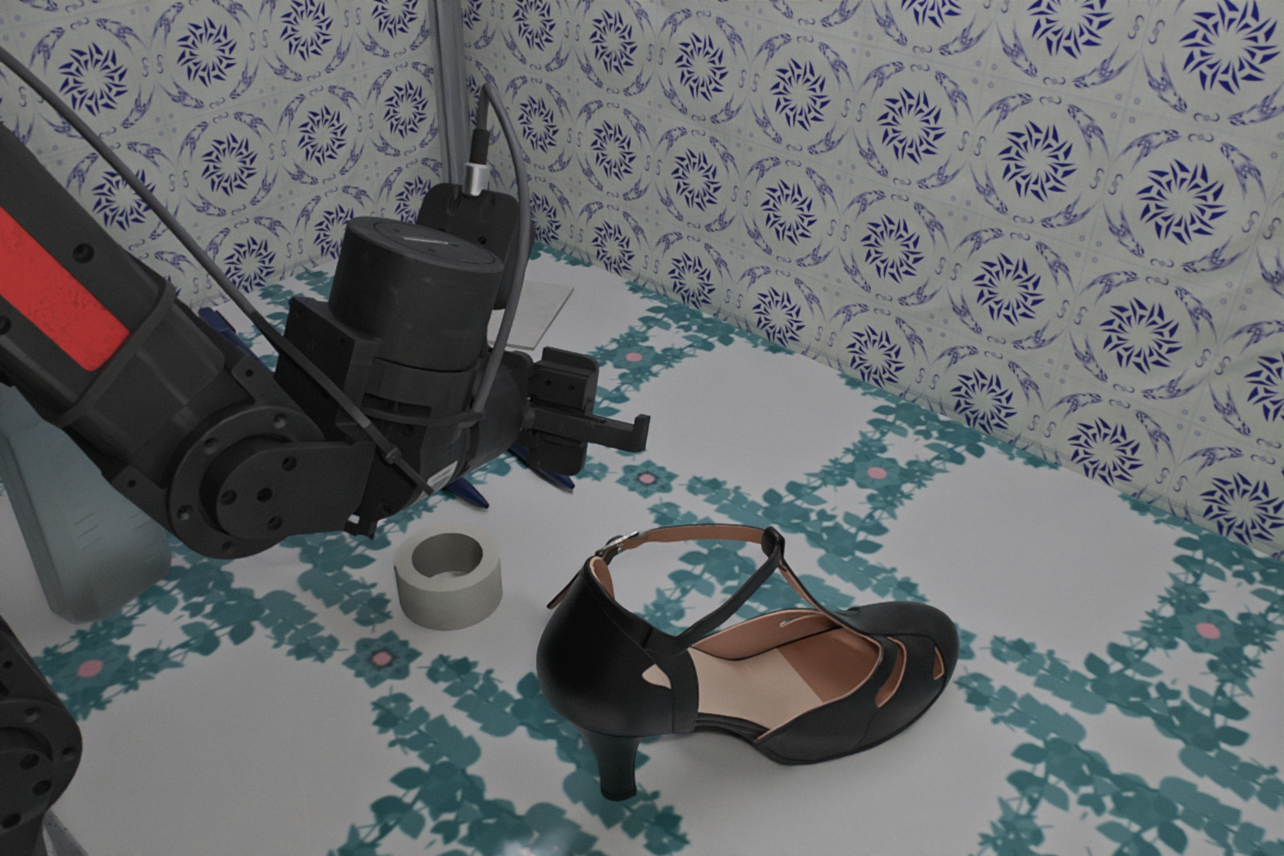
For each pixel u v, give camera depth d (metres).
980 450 0.743
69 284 0.330
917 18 0.667
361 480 0.423
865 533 0.673
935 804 0.518
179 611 0.611
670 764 0.534
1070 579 0.643
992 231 0.693
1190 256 0.620
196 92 0.804
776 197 0.793
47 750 0.390
